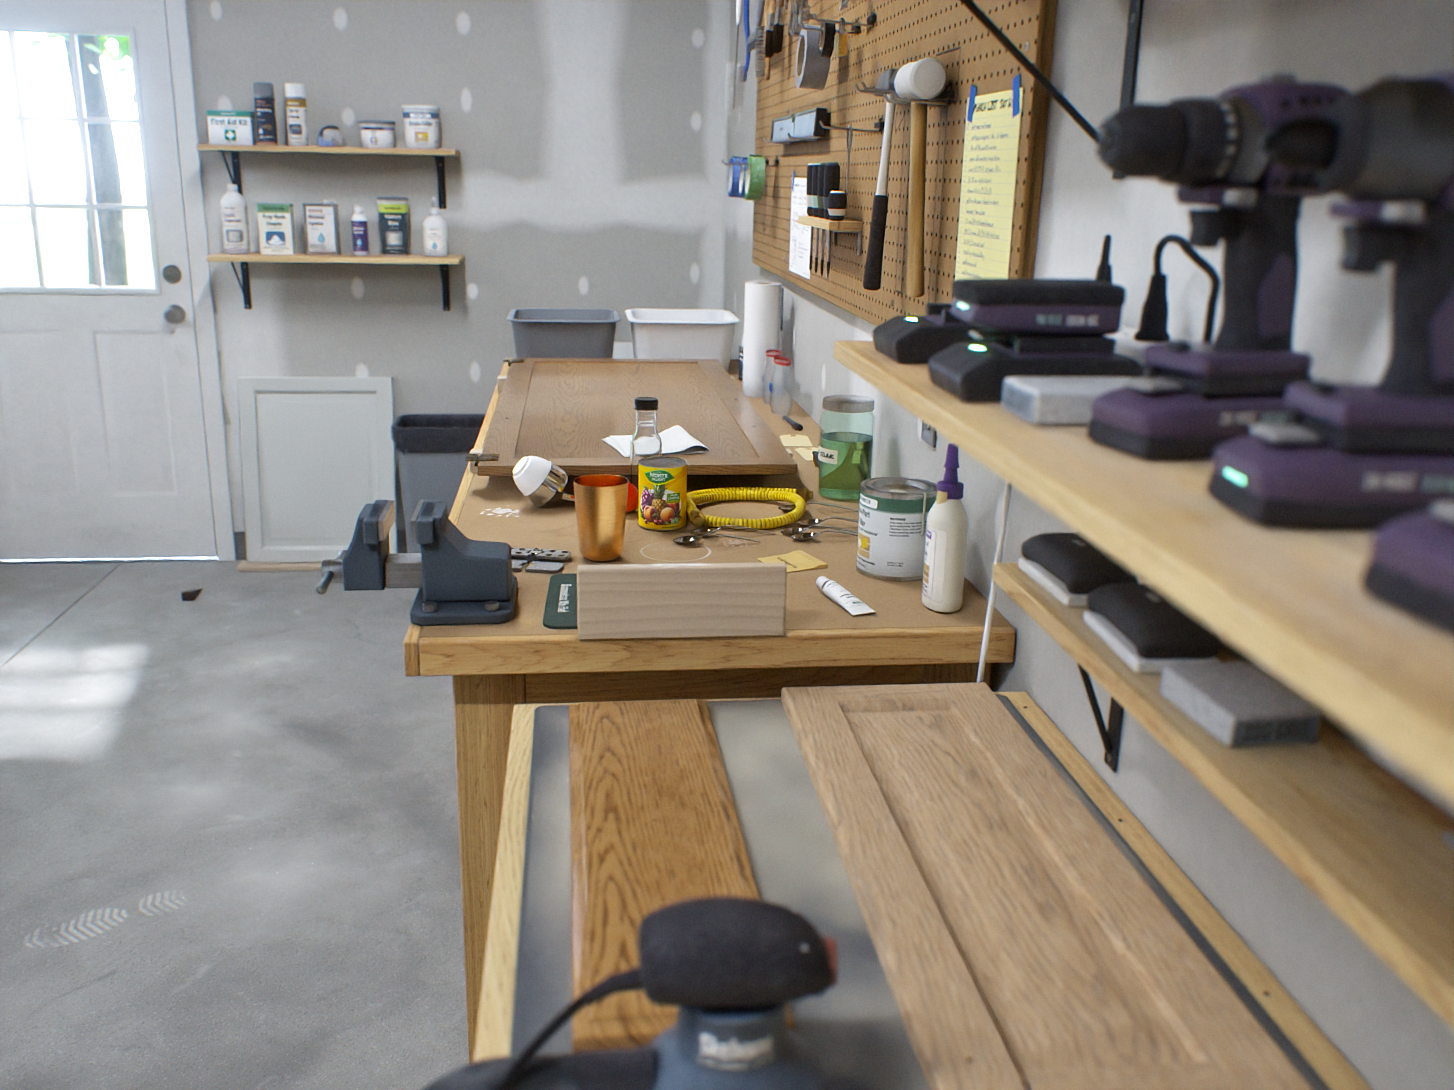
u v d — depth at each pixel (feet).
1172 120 2.462
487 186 14.936
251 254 14.446
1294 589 1.804
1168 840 3.899
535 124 14.807
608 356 11.521
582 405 9.043
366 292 15.119
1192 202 2.584
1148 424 2.580
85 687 11.903
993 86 5.186
